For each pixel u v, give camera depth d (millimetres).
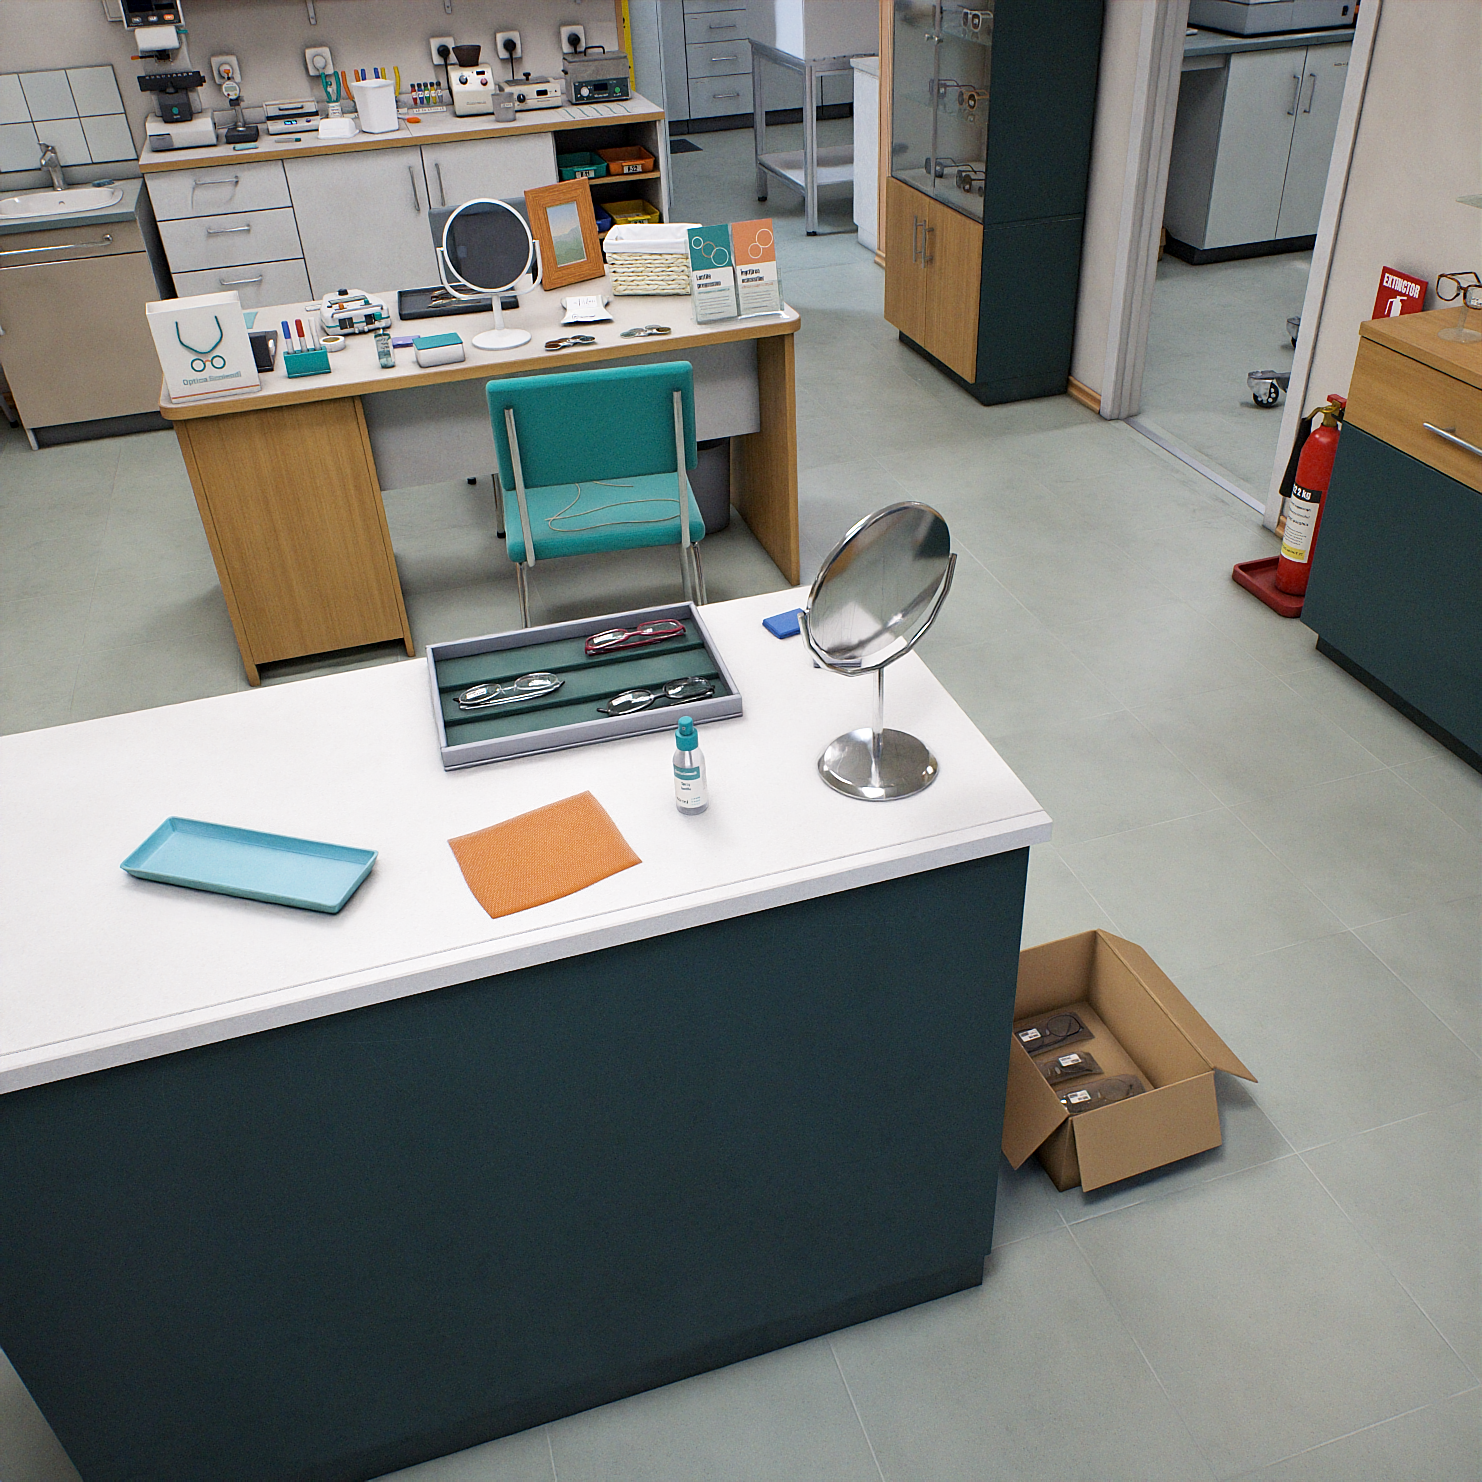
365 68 4928
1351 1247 1986
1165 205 6167
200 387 2988
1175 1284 1948
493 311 3211
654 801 1518
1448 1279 1937
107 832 1513
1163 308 5585
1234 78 5585
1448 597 2804
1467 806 2820
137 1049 1259
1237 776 2937
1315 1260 1971
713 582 3771
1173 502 4071
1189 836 2776
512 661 1771
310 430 3118
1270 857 2712
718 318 3331
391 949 1336
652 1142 1558
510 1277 1610
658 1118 1539
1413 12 3039
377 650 3537
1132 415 4642
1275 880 2654
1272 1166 2107
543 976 1373
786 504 3621
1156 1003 2168
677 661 1754
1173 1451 1753
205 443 3064
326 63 4842
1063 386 4823
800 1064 1563
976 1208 1827
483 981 1352
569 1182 1551
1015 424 4625
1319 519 3428
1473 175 2972
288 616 3342
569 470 2855
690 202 7423
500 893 1397
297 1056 1332
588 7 5040
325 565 3301
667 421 2821
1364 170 3277
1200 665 3313
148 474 4575
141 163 4399
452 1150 1467
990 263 4488
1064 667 3331
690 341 3240
